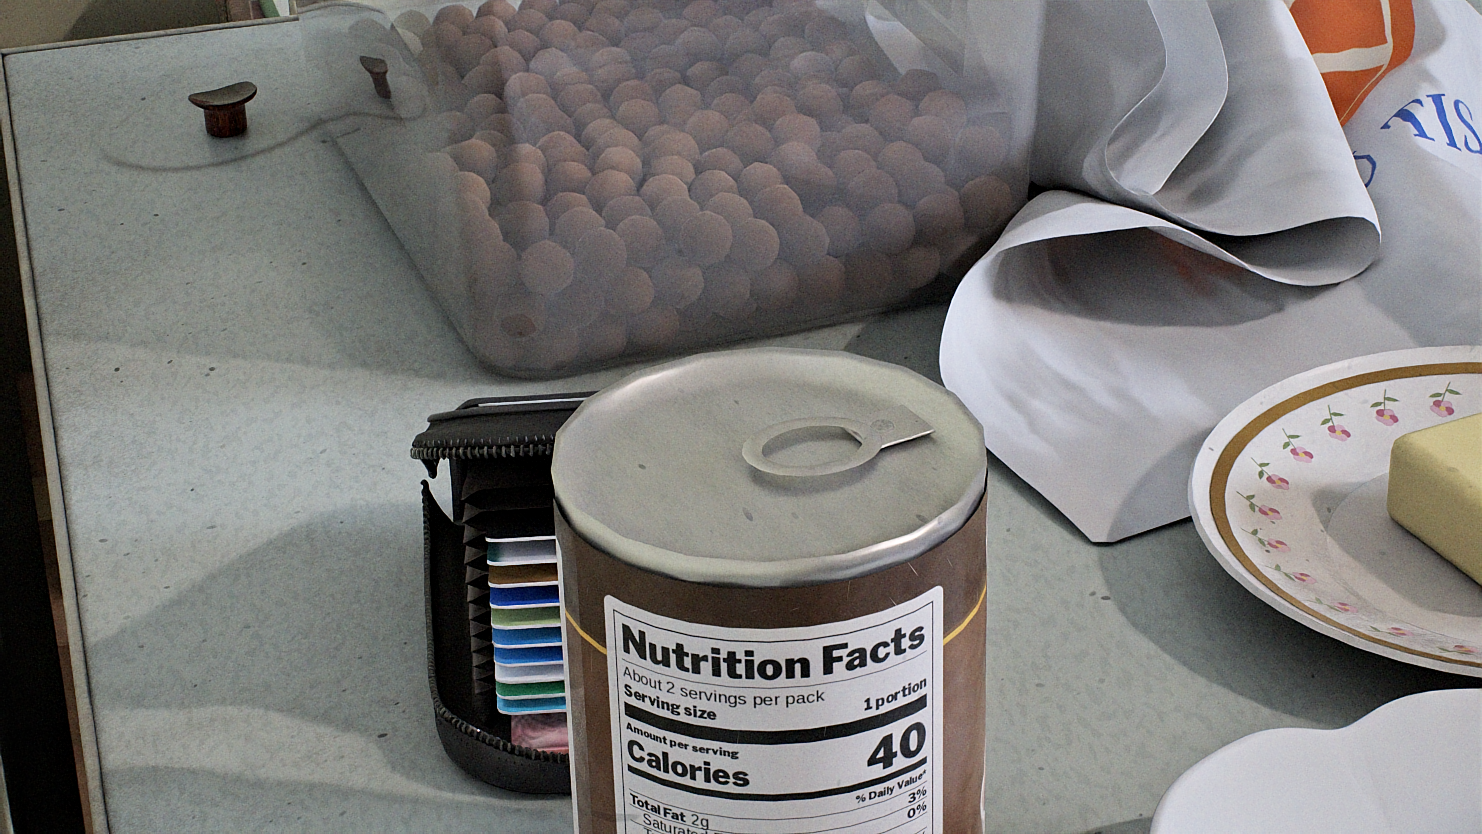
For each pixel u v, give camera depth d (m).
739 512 0.553
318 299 0.865
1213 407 0.792
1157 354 0.819
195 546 0.756
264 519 0.766
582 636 0.561
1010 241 0.804
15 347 1.920
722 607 0.537
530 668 0.674
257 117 0.971
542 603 0.664
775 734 0.548
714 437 0.576
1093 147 0.846
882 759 0.555
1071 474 0.765
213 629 0.725
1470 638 0.698
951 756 0.568
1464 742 0.637
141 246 0.896
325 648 0.717
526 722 0.679
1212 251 0.821
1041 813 0.656
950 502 0.555
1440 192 0.825
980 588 0.565
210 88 0.991
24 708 2.033
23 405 1.857
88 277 0.880
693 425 0.580
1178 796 0.615
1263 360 0.814
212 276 0.879
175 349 0.842
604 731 0.564
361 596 0.735
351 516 0.766
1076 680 0.697
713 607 0.537
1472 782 0.633
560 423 0.644
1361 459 0.759
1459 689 0.642
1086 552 0.743
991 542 0.748
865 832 0.561
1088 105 0.868
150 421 0.809
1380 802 0.630
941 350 0.796
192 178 0.934
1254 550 0.715
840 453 0.570
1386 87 0.873
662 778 0.558
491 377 0.824
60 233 0.905
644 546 0.538
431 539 0.741
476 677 0.683
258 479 0.783
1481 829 0.627
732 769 0.552
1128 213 0.817
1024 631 0.715
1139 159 0.849
